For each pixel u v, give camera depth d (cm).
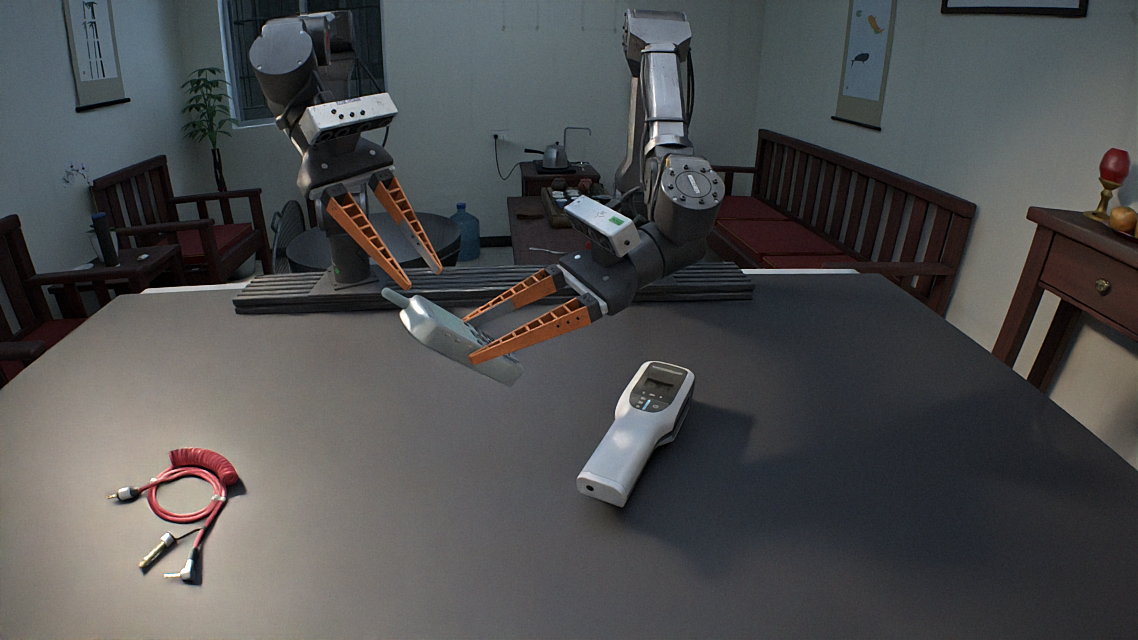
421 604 37.9
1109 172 101.0
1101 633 29.4
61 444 49.6
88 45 186.1
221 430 55.2
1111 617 30.4
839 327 81.1
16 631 28.5
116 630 31.2
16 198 154.5
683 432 58.0
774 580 39.8
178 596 35.3
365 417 59.2
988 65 150.8
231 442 53.5
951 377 67.1
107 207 206.0
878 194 216.8
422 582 39.8
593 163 346.0
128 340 73.0
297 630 34.5
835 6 235.7
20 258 151.7
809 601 37.6
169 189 260.7
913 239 196.6
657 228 49.0
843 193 243.6
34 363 65.0
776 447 55.3
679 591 39.4
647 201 54.9
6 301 150.8
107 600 33.4
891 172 206.0
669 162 46.0
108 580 35.1
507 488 50.1
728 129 344.8
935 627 33.7
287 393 62.6
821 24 250.8
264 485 48.2
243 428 55.9
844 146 248.1
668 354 73.2
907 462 51.8
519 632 36.1
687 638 35.5
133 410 57.0
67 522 39.7
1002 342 127.1
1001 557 38.7
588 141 338.6
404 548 42.8
